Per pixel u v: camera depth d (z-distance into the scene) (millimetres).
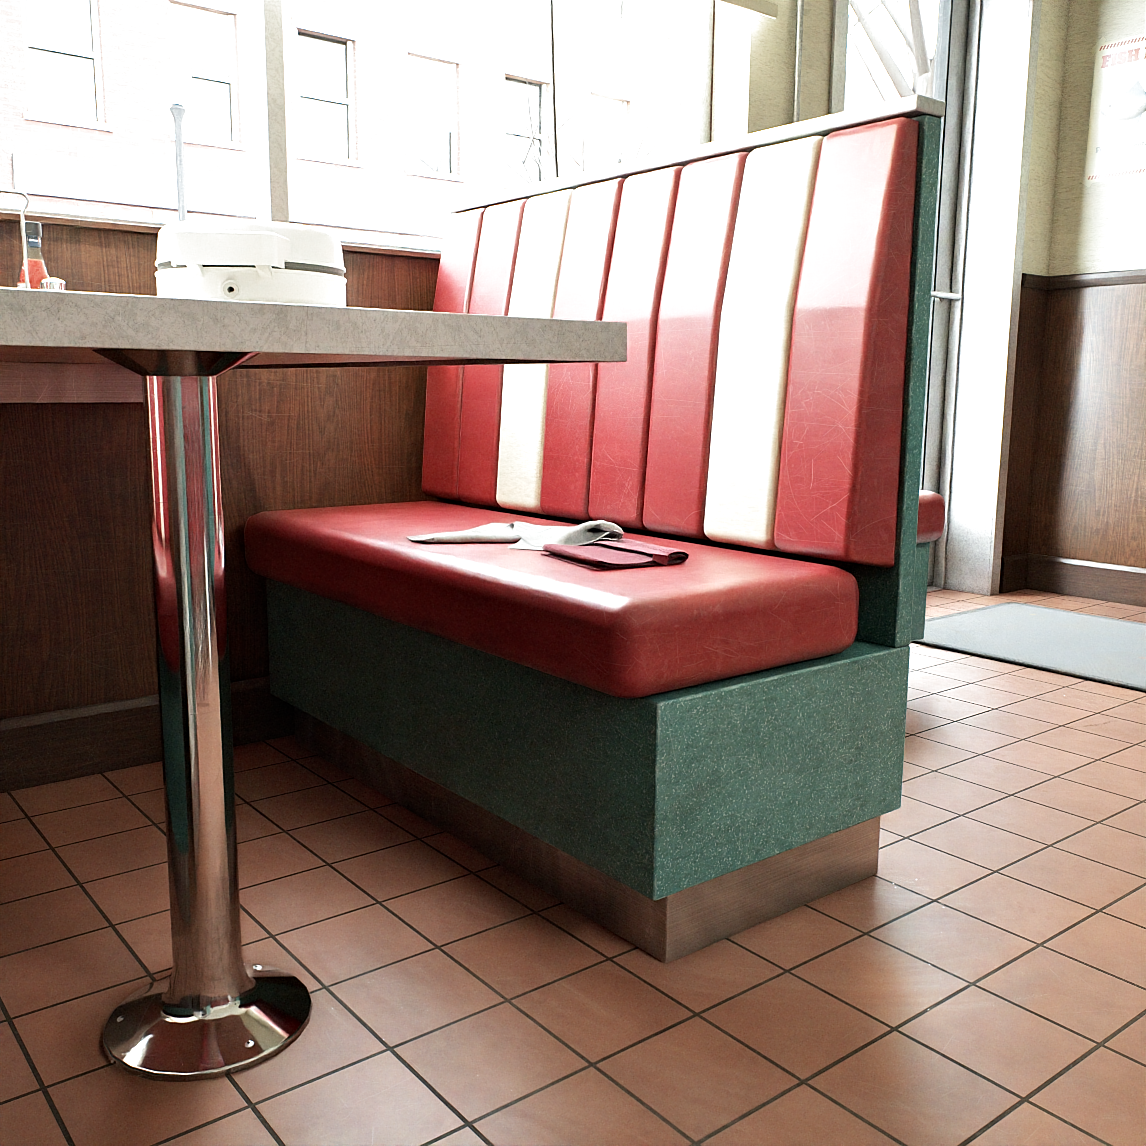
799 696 1400
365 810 1818
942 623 3267
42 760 1917
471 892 1527
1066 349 3716
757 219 1563
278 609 2064
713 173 1640
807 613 1389
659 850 1278
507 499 2029
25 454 1849
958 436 3793
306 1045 1171
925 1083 1116
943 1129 1047
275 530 1929
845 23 2935
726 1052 1164
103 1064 1137
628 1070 1132
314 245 1188
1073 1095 1099
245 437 2080
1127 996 1279
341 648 1870
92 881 1552
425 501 2243
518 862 1575
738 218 1594
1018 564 3841
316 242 1190
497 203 2121
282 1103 1077
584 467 1855
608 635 1227
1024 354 3714
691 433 1653
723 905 1392
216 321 857
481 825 1644
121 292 1910
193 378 1078
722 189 1623
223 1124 1046
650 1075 1124
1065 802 1879
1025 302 3676
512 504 2021
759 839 1388
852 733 1481
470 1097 1088
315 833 1723
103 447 1925
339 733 1999
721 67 2830
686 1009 1244
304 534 1842
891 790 1555
